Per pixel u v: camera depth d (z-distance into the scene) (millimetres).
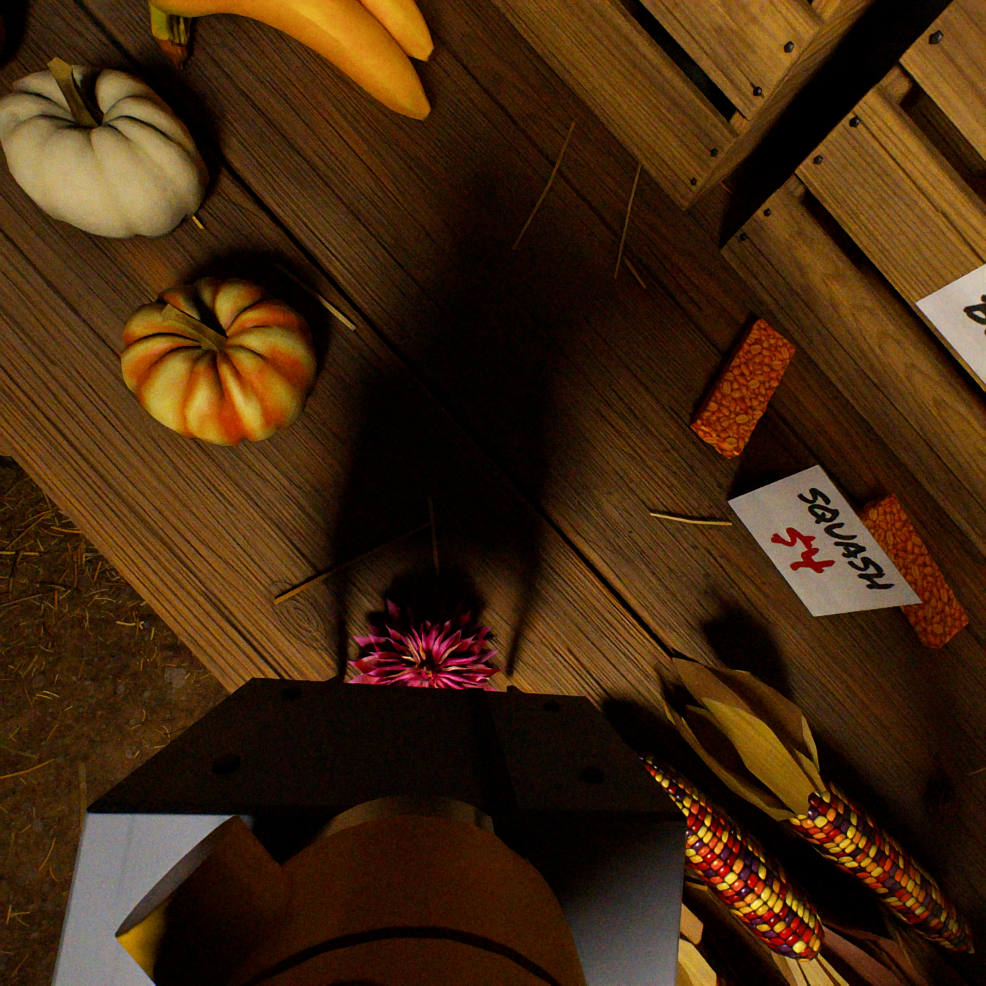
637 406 360
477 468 320
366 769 126
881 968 271
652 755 283
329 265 324
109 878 99
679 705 321
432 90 373
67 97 238
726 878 269
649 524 342
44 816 906
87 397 273
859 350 372
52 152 241
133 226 276
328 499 293
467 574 304
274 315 253
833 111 487
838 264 343
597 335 364
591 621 318
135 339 238
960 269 294
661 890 118
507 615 305
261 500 284
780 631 351
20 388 266
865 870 290
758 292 406
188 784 110
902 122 272
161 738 973
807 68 327
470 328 340
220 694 1013
